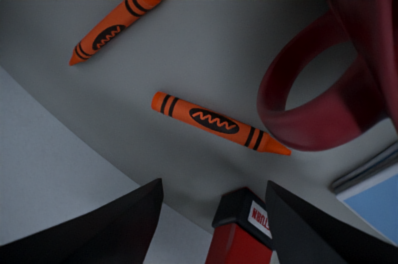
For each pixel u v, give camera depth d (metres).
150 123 0.196
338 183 0.163
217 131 0.158
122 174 0.263
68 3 0.146
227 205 0.203
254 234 0.186
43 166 0.213
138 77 0.169
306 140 0.056
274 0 0.109
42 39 0.176
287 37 0.119
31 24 0.169
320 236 0.052
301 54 0.103
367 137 0.137
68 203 0.212
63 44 0.172
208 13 0.124
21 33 0.180
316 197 0.187
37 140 0.221
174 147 0.205
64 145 0.238
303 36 0.100
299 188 0.186
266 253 0.185
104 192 0.240
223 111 0.164
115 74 0.175
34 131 0.223
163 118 0.187
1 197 0.173
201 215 0.265
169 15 0.132
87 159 0.247
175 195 0.255
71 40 0.167
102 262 0.054
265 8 0.113
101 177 0.247
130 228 0.070
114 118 0.208
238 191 0.206
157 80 0.166
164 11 0.131
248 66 0.137
